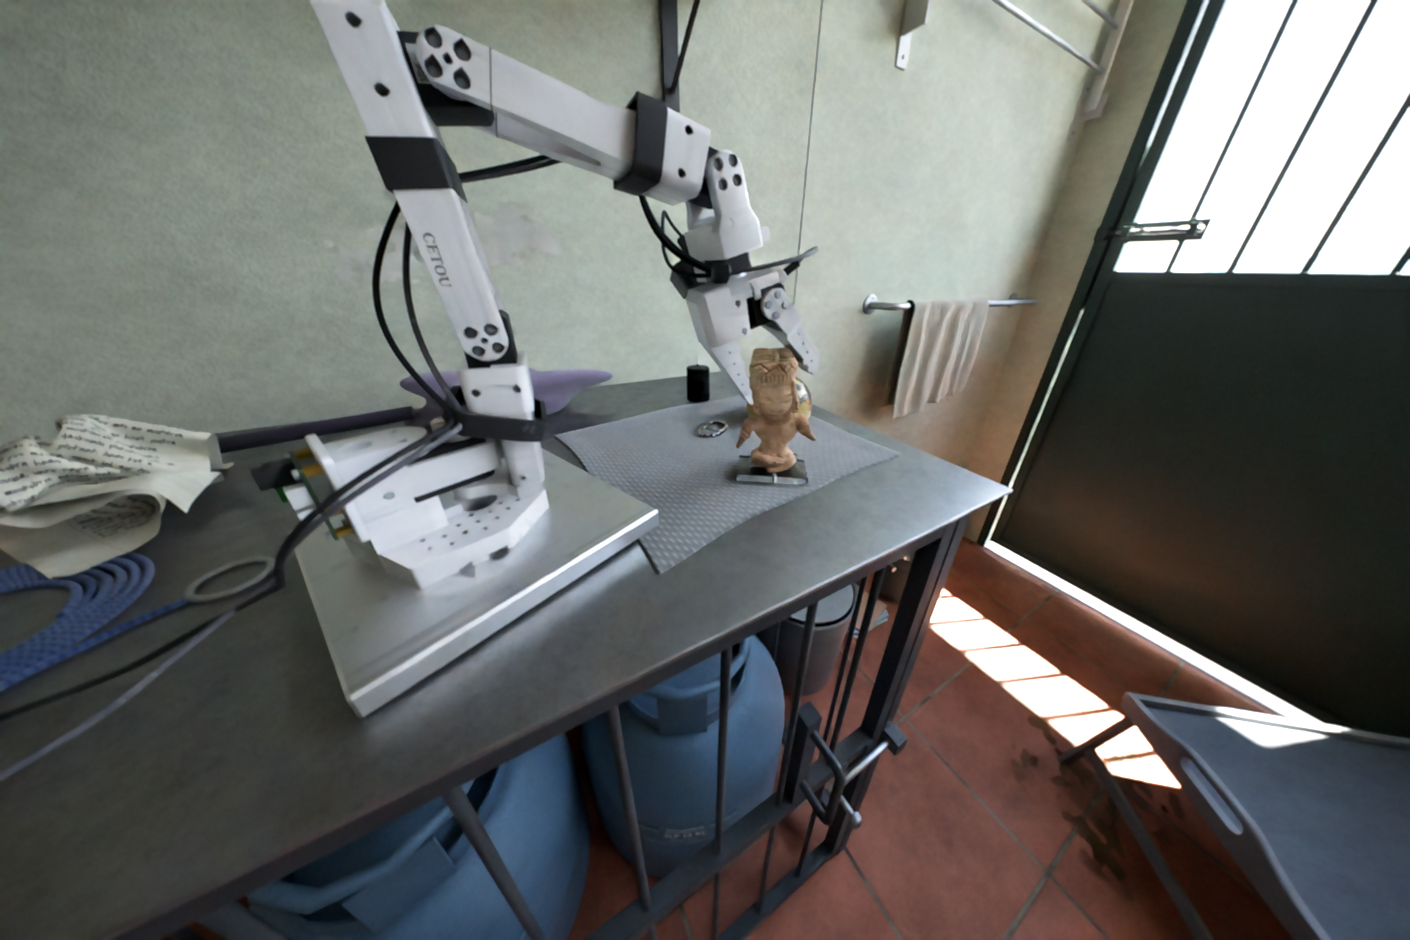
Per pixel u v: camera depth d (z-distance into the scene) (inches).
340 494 6.42
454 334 19.80
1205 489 37.79
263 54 13.75
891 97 27.19
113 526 10.62
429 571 8.05
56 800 5.25
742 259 10.07
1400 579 29.70
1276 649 35.79
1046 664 40.66
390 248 17.37
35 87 11.90
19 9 11.32
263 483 6.91
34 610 8.10
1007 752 33.04
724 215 8.91
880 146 28.30
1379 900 19.44
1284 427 33.07
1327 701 33.80
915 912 24.60
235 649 7.39
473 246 7.18
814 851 25.80
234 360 16.29
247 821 5.10
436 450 8.53
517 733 6.16
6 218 12.49
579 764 31.77
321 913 14.90
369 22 5.60
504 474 10.04
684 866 15.38
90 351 14.34
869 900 25.06
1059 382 46.04
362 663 6.51
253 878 5.65
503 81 6.45
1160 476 40.40
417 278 18.23
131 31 12.34
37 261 13.08
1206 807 23.05
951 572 53.14
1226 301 34.46
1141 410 40.68
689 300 10.63
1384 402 28.91
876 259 32.41
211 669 7.01
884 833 28.11
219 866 4.71
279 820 5.12
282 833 5.00
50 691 6.58
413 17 15.14
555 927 19.54
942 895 25.30
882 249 32.32
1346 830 21.97
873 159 28.43
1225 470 36.44
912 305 32.51
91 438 10.79
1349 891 19.73
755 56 21.81
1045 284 45.35
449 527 9.03
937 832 28.20
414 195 6.54
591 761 22.06
